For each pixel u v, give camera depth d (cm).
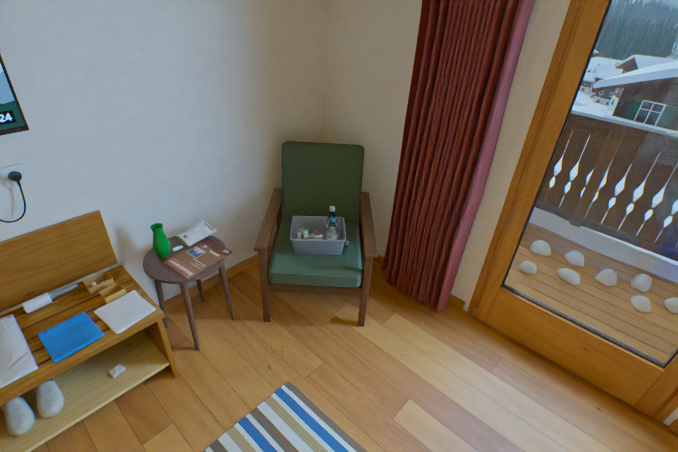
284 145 231.0
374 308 240.1
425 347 215.4
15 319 156.4
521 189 185.8
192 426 169.4
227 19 184.1
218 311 230.8
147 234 199.7
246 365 198.9
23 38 130.5
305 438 167.3
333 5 223.1
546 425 178.1
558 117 162.5
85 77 149.8
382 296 250.0
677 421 174.7
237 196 235.8
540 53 159.6
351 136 253.2
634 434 175.5
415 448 166.4
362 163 235.7
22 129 136.1
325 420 175.0
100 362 181.5
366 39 216.6
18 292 161.0
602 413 184.4
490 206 202.9
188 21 170.7
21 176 143.9
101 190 172.7
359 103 237.9
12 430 147.1
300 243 208.5
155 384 186.2
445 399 187.8
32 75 136.8
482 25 155.8
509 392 192.7
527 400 189.2
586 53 146.9
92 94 154.1
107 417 170.3
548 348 208.4
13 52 130.0
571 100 156.9
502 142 185.4
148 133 178.3
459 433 173.1
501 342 221.1
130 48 157.7
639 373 178.6
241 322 224.2
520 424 178.0
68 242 168.7
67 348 144.1
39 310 162.4
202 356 202.1
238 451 160.8
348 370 199.7
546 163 173.1
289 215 247.8
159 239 184.3
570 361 201.9
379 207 260.3
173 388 185.0
